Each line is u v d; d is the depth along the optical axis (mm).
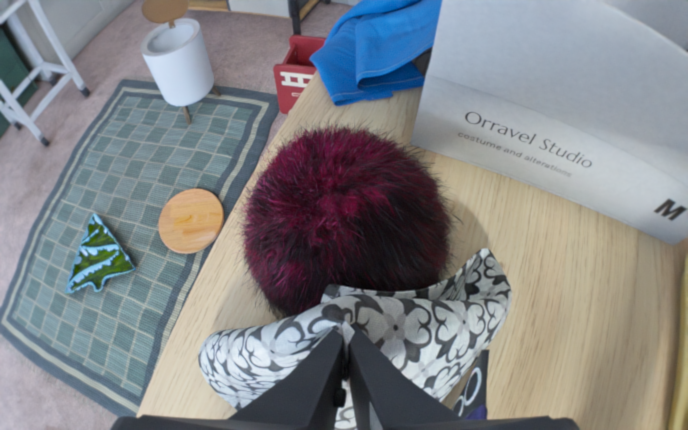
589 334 237
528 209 286
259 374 159
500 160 285
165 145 1408
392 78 342
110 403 960
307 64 1377
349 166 183
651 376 216
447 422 62
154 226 1246
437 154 307
